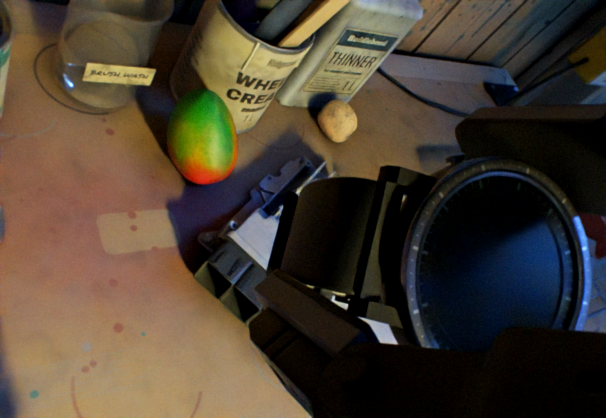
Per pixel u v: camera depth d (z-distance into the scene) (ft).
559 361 0.172
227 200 1.760
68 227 1.438
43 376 1.230
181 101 1.580
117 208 1.540
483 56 3.403
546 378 0.169
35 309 1.293
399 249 0.316
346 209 0.326
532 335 0.186
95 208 1.505
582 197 0.363
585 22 3.442
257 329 0.336
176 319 1.461
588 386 0.167
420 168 2.427
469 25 3.028
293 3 1.471
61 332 1.296
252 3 1.790
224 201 1.751
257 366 1.513
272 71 1.690
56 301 1.327
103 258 1.443
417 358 0.226
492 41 3.281
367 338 0.266
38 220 1.406
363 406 0.219
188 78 1.782
